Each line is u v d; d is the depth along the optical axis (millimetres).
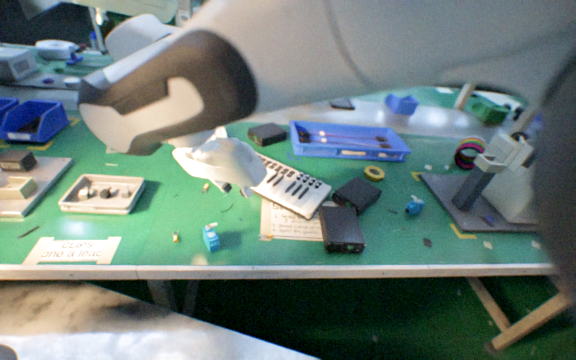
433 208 786
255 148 926
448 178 904
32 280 629
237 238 613
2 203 590
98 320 580
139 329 577
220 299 1296
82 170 729
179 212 653
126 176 732
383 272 602
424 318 1343
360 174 879
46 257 518
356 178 792
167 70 164
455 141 1176
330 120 1187
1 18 1634
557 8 83
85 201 633
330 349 1179
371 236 668
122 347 547
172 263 543
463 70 116
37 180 659
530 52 99
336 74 143
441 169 969
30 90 1069
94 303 607
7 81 1110
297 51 140
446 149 1102
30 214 593
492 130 1340
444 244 676
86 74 1265
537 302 1494
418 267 609
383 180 868
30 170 684
